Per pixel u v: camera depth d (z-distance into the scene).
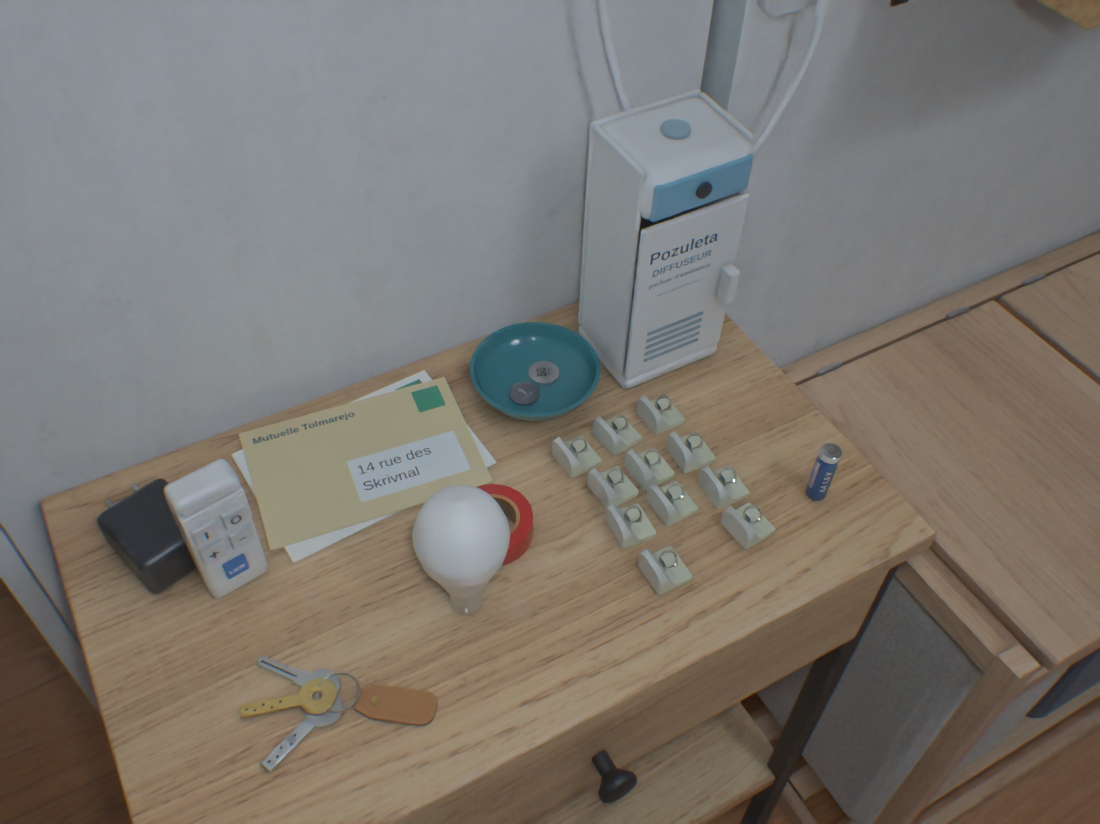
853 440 1.001
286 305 0.727
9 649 1.599
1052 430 1.015
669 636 0.654
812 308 1.034
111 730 0.606
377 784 0.588
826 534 0.709
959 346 1.090
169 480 0.727
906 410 1.028
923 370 1.066
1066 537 0.931
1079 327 1.113
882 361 1.073
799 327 1.047
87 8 0.528
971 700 0.907
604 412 0.778
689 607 0.669
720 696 0.734
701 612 0.666
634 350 0.759
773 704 1.371
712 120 0.686
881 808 1.250
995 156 1.010
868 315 1.102
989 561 0.912
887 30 0.803
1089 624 0.873
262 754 0.598
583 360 0.794
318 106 0.632
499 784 0.630
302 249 0.700
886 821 1.124
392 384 0.790
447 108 0.681
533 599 0.670
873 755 1.186
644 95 0.761
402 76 0.647
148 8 0.543
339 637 0.649
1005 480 0.973
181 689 0.624
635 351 0.761
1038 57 0.931
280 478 0.726
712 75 0.774
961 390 1.048
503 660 0.641
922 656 1.022
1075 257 1.190
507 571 0.684
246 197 0.650
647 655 0.645
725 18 0.736
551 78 0.707
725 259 0.738
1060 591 0.894
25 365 0.654
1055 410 1.033
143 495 0.673
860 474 0.745
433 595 0.670
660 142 0.668
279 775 0.591
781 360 1.075
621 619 0.662
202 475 0.600
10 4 0.510
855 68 0.814
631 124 0.681
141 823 0.572
